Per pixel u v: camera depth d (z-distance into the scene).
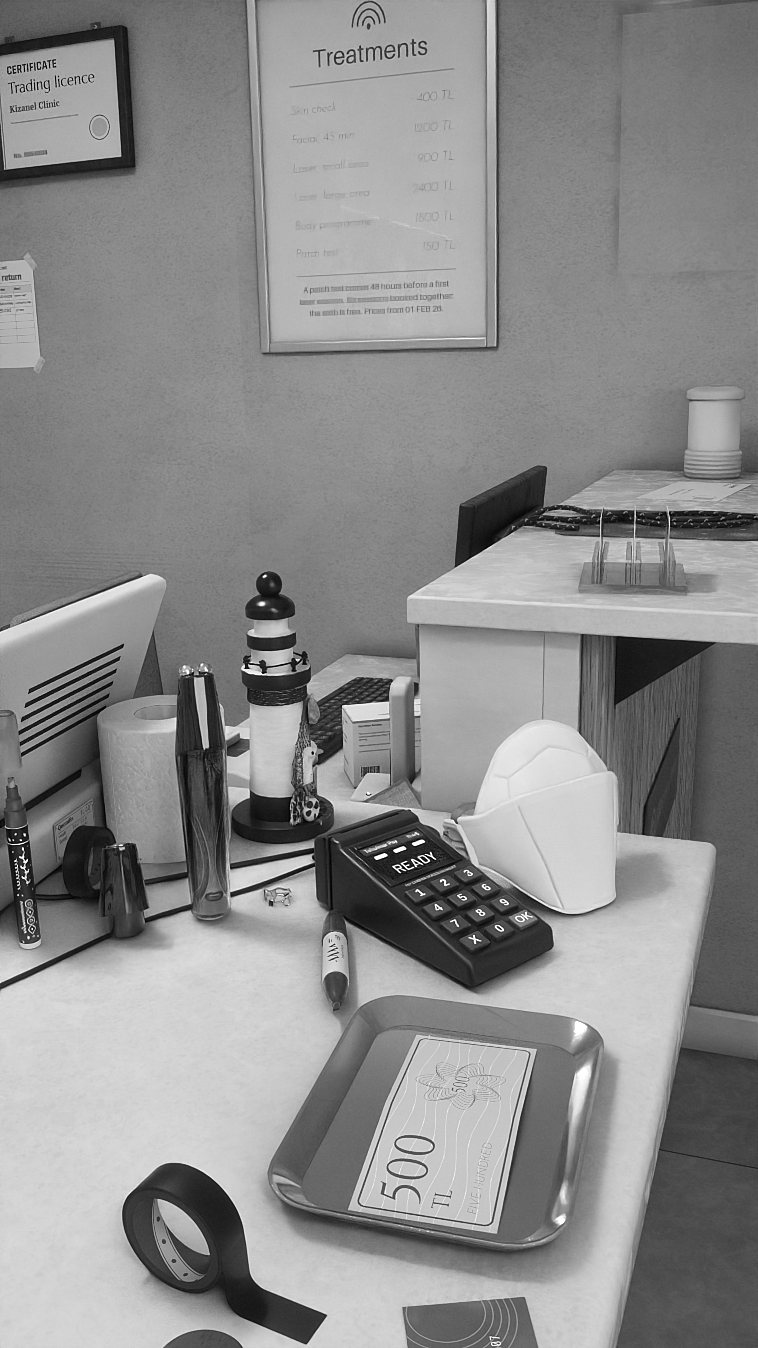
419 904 0.787
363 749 1.531
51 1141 0.608
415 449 2.105
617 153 1.853
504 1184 0.559
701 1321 1.572
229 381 2.199
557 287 1.943
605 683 1.008
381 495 2.151
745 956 2.133
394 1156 0.580
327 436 2.158
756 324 1.848
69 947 0.814
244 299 2.146
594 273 1.916
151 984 0.763
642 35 1.794
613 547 1.194
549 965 0.775
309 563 2.239
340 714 1.806
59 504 2.407
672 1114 2.018
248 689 0.981
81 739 0.973
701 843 0.959
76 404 2.331
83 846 0.857
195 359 2.212
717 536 1.239
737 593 0.958
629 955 0.784
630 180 1.857
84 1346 0.477
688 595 0.954
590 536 1.268
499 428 2.040
